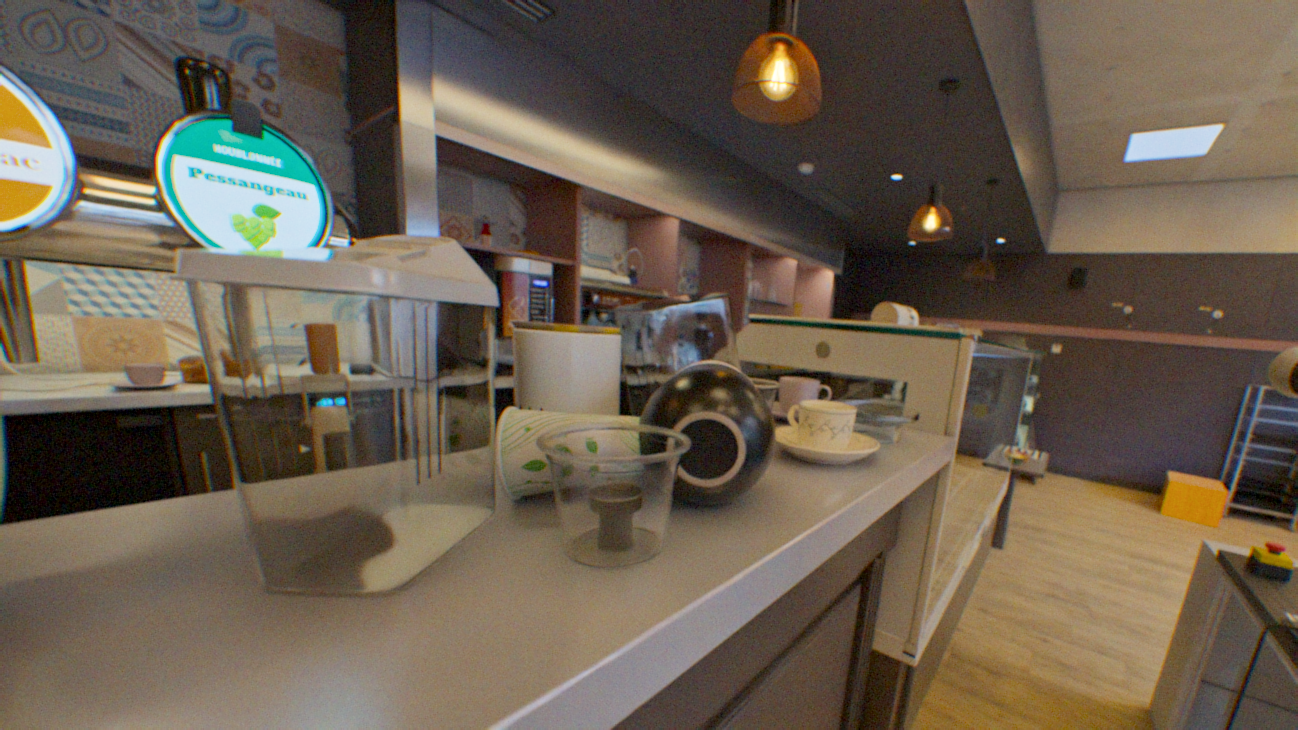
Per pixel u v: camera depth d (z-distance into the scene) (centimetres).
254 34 167.9
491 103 190.9
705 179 302.9
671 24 182.6
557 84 211.7
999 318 563.5
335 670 19.1
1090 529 376.3
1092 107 335.6
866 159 307.2
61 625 19.8
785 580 36.0
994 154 278.5
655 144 264.5
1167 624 243.3
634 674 23.3
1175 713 139.9
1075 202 504.0
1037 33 263.4
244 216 28.7
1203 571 158.9
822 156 309.1
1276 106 306.2
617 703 22.7
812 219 423.3
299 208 30.8
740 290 374.6
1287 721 133.6
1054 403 541.9
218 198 27.6
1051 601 258.9
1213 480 439.2
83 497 124.9
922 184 344.9
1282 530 411.5
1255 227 426.0
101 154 145.7
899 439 78.0
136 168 27.1
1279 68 267.7
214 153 27.2
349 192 200.3
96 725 15.5
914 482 64.8
